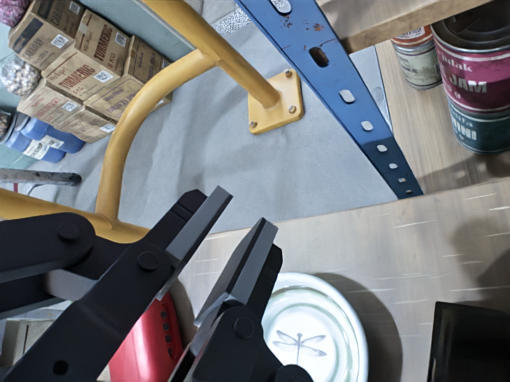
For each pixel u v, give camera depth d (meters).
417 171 0.488
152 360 0.232
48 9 1.271
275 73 1.376
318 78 0.219
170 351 0.245
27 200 0.872
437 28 0.291
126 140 1.189
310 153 1.159
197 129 1.554
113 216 1.102
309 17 0.171
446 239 0.180
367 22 0.183
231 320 0.078
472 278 0.166
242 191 1.282
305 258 0.227
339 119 0.266
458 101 0.354
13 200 0.838
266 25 0.177
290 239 0.238
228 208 1.296
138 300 0.070
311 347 0.196
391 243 0.197
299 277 0.200
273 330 0.214
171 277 0.089
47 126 2.013
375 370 0.179
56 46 1.374
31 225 0.068
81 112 1.808
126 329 0.064
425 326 0.172
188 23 0.892
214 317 0.083
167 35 1.650
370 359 0.183
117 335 0.058
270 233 0.109
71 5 1.378
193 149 1.525
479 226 0.172
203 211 0.100
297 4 0.163
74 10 1.386
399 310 0.183
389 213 0.203
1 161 2.713
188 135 1.579
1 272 0.059
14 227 0.065
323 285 0.190
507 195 0.168
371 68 1.118
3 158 2.664
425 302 0.176
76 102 1.762
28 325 1.196
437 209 0.187
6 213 0.829
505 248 0.161
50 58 1.432
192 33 0.922
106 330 0.058
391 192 0.956
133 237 1.156
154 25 1.585
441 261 0.178
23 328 1.179
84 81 1.571
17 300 0.073
